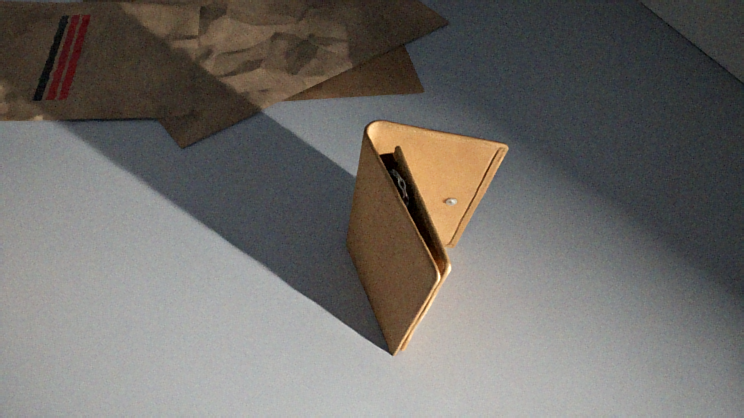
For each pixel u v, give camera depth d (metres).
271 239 0.335
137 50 0.425
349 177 0.377
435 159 0.274
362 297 0.319
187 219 0.336
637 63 0.522
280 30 0.470
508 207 0.380
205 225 0.335
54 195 0.333
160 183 0.350
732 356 0.329
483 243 0.357
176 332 0.289
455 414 0.283
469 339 0.311
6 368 0.266
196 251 0.322
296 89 0.423
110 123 0.377
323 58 0.454
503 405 0.289
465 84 0.463
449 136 0.257
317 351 0.294
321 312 0.309
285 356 0.289
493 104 0.451
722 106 0.497
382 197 0.244
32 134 0.361
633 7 0.593
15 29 0.424
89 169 0.349
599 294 0.344
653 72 0.516
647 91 0.495
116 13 0.450
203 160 0.368
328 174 0.376
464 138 0.257
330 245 0.339
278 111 0.409
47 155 0.352
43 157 0.350
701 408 0.304
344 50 0.465
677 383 0.312
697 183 0.424
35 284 0.295
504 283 0.339
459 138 0.257
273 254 0.329
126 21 0.446
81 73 0.401
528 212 0.380
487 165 0.274
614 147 0.438
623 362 0.316
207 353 0.284
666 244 0.379
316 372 0.286
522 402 0.292
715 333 0.338
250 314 0.302
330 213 0.354
